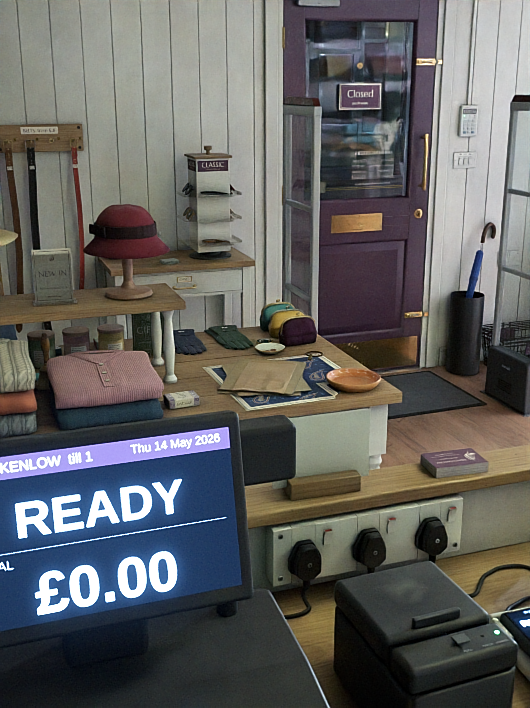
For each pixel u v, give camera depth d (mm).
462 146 4850
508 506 1371
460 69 4715
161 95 4233
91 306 2431
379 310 4976
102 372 2325
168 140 4305
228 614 901
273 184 4529
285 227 4077
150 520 788
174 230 4444
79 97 4111
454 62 4692
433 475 1303
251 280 4661
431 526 1260
